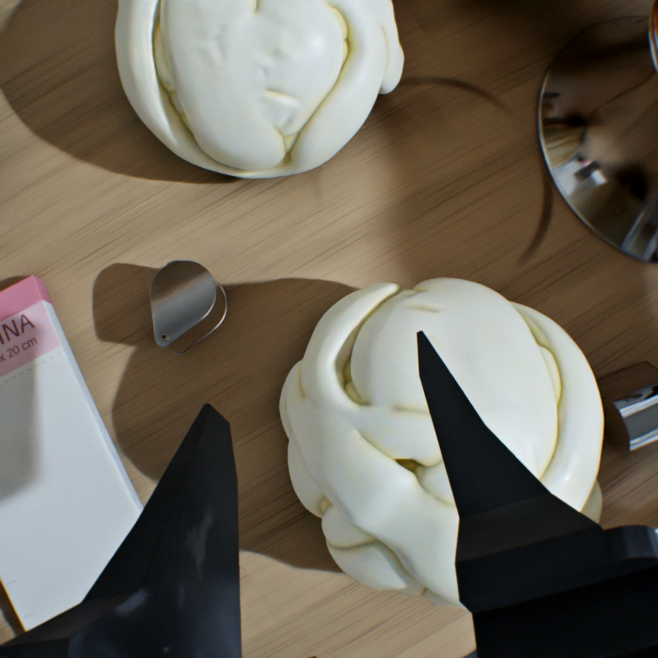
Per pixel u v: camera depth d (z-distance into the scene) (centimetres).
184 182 32.3
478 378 22.4
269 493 30.3
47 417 29.6
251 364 31.1
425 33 33.3
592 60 30.3
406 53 33.1
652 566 9.3
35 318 30.2
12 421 29.6
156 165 32.4
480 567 10.0
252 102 25.3
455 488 12.8
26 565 28.7
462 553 10.5
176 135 27.6
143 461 30.5
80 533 28.9
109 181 32.3
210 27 24.3
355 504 22.2
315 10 24.6
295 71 24.8
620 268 31.6
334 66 25.4
